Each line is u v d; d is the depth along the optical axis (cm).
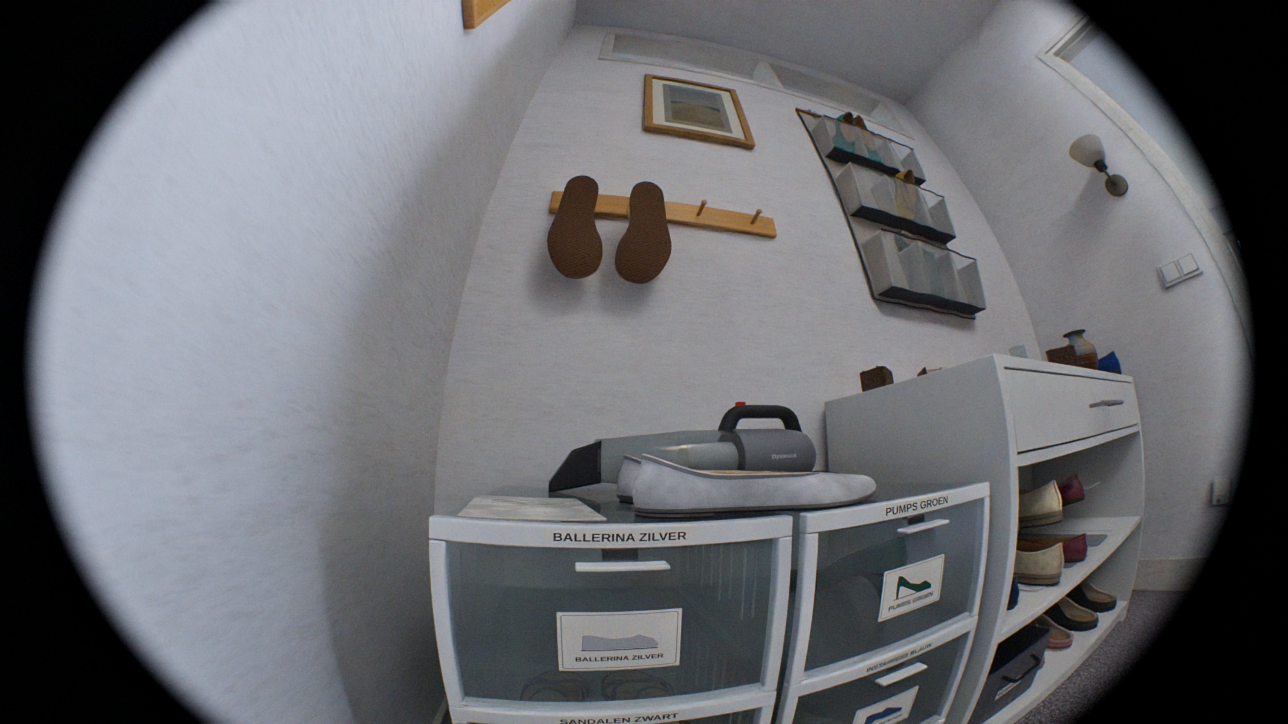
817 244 82.9
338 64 15.4
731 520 26.1
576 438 59.9
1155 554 33.6
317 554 21.6
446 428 56.7
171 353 10.4
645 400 63.8
